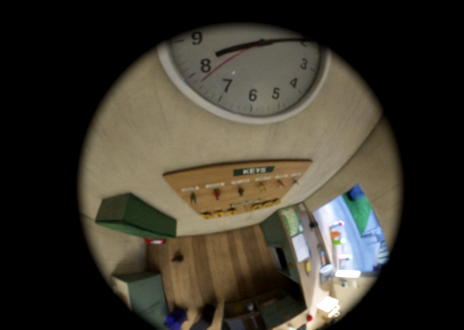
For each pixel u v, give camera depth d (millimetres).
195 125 155
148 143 139
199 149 208
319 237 821
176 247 1321
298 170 372
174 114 120
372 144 206
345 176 511
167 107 102
